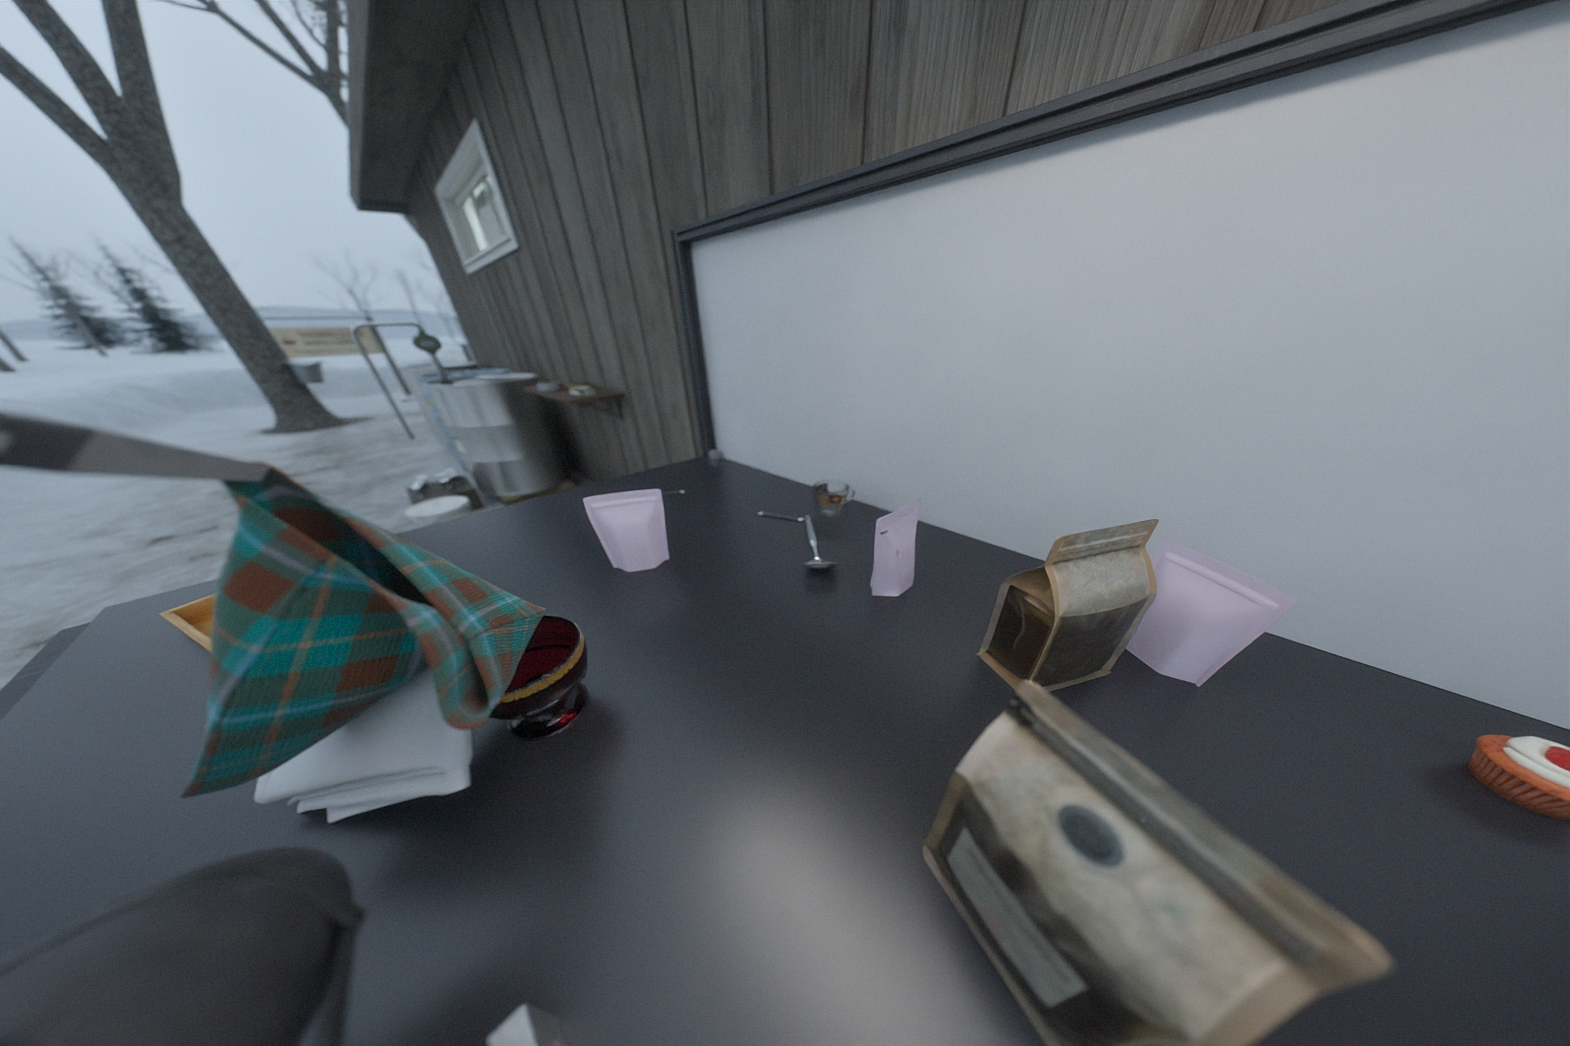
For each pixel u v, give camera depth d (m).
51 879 0.359
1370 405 0.451
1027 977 0.258
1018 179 0.584
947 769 0.424
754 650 0.588
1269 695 0.495
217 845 0.379
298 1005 0.169
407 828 0.388
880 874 0.345
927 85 0.672
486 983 0.294
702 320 1.228
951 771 0.422
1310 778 0.406
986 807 0.264
